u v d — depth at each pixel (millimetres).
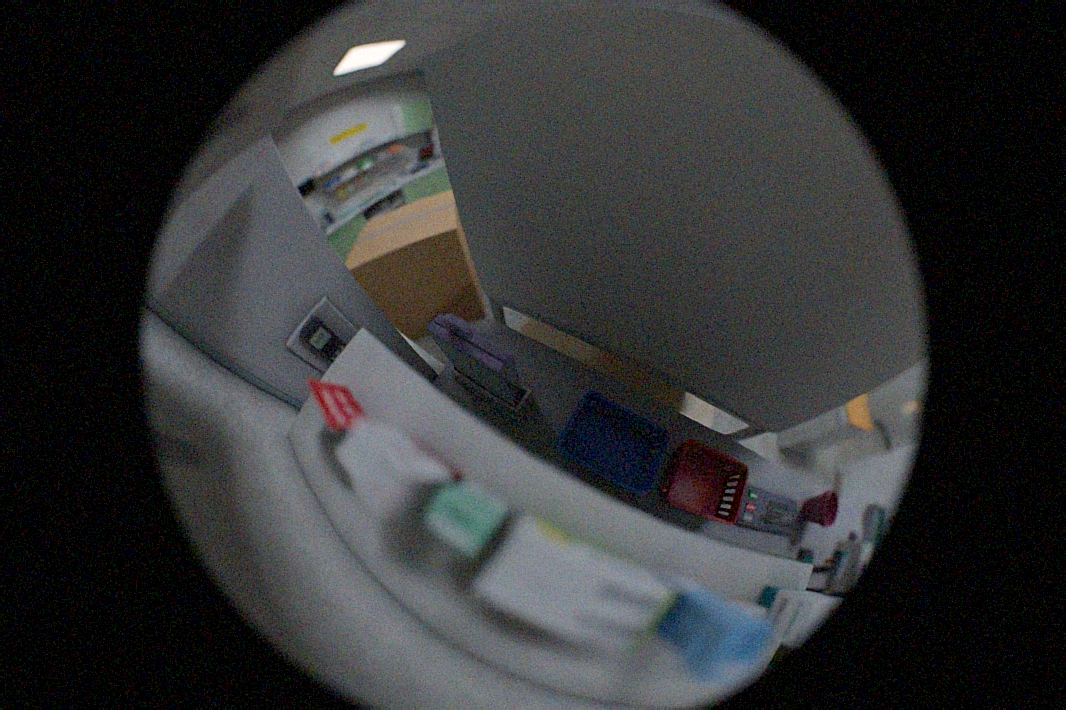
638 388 1336
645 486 430
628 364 1428
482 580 96
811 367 319
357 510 168
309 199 1571
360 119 1420
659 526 156
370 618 73
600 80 200
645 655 70
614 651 81
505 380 436
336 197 1911
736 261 335
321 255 258
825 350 260
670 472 476
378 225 1454
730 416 1367
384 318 451
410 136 2237
